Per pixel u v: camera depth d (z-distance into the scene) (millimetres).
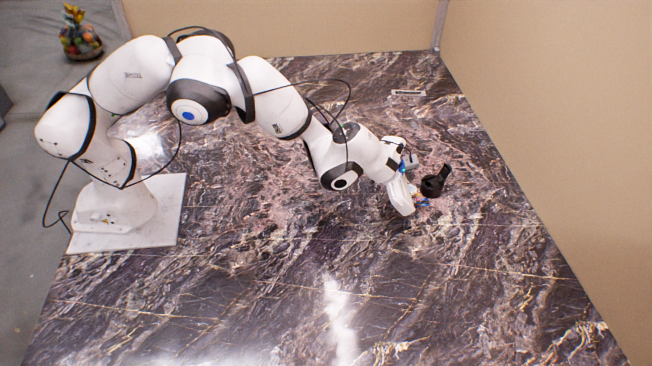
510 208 1256
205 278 1082
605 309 1003
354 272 1098
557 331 992
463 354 952
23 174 2435
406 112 1586
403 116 1568
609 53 933
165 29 1723
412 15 1799
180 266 1107
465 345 967
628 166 905
